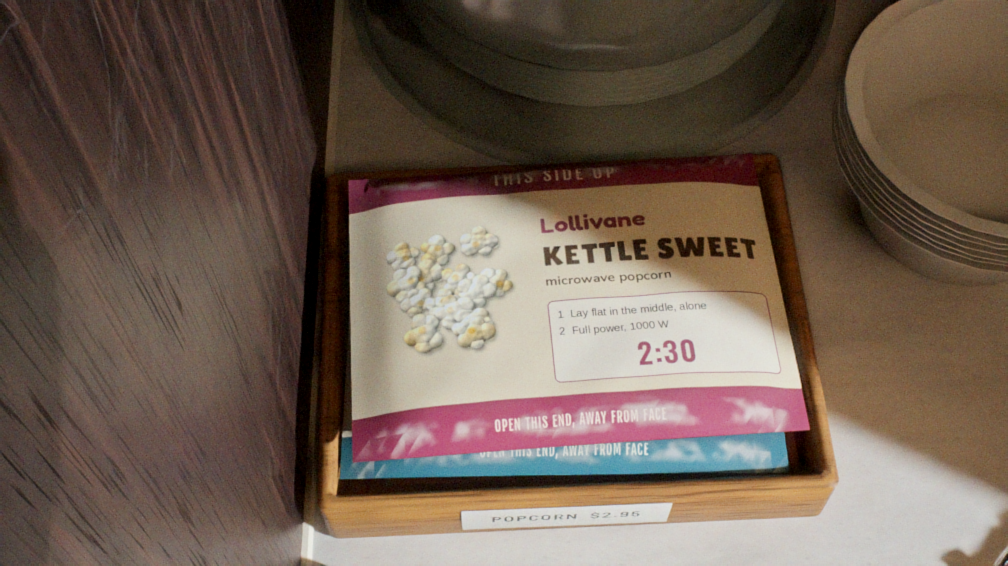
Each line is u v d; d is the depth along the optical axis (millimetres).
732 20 508
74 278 215
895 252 487
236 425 340
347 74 547
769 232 481
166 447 270
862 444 458
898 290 489
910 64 491
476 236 451
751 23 512
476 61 516
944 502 446
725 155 475
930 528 442
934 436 459
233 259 341
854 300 487
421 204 460
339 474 435
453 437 417
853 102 454
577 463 426
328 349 447
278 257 408
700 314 434
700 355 426
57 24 210
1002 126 498
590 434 418
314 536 445
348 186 485
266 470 380
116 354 237
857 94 456
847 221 505
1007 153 492
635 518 435
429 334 433
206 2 317
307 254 468
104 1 235
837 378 471
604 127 530
